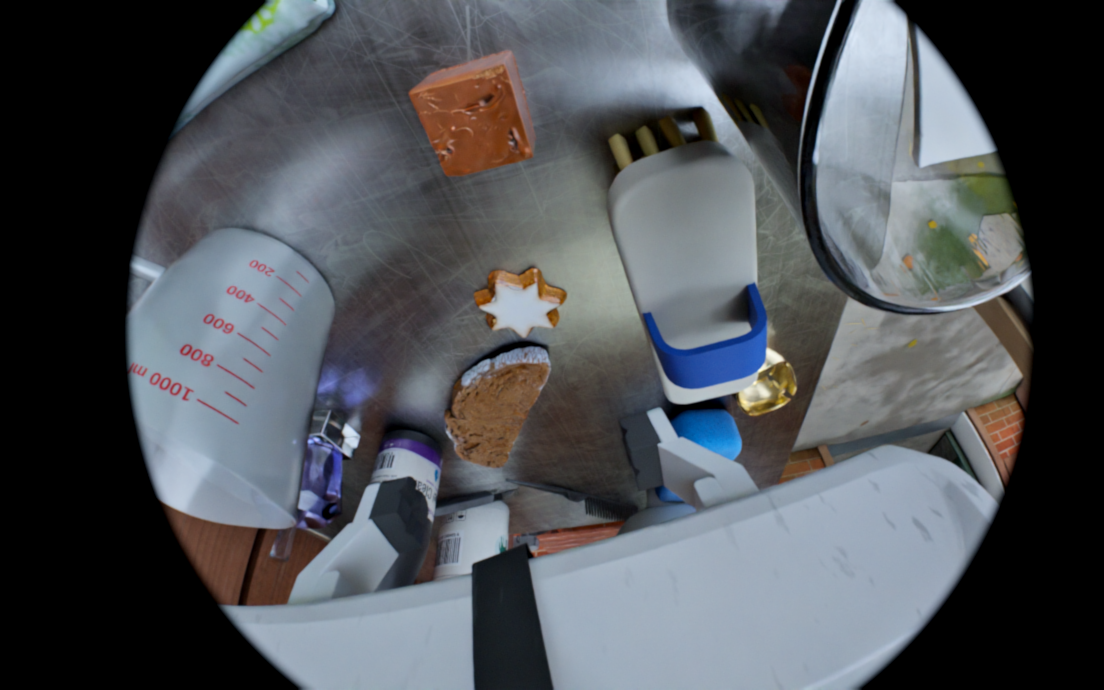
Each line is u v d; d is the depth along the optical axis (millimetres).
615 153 183
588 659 60
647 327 208
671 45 162
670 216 163
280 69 154
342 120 175
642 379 338
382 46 155
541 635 60
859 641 52
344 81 163
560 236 231
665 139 185
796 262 254
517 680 54
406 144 187
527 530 615
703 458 103
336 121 175
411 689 59
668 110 183
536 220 223
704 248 175
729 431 353
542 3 149
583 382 337
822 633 55
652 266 181
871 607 56
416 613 72
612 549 78
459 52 160
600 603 68
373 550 108
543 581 74
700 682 54
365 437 385
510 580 74
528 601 68
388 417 360
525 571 75
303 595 87
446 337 287
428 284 251
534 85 172
